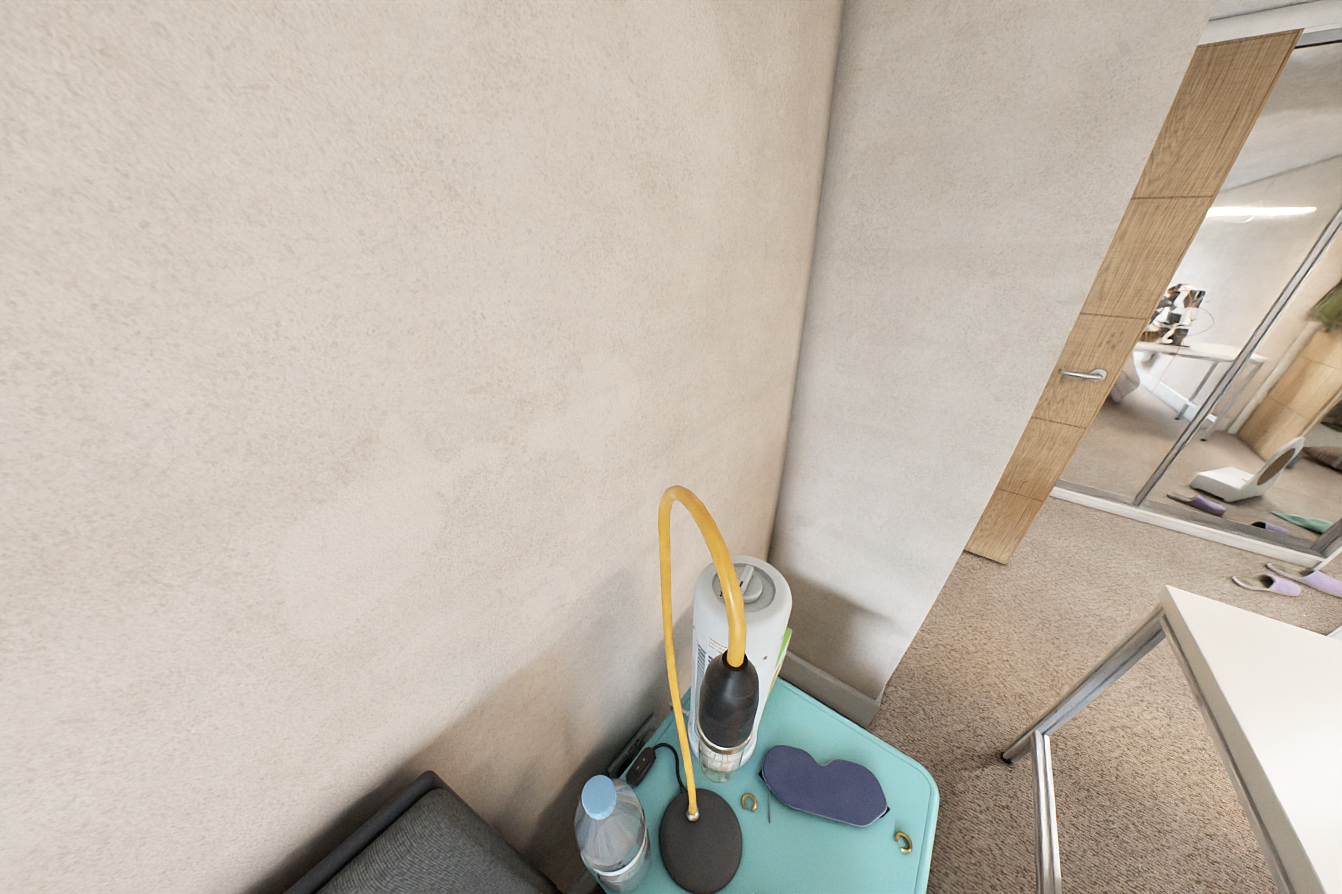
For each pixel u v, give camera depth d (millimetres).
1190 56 356
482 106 219
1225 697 480
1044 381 566
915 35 493
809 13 461
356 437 224
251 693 212
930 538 796
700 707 241
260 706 218
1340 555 1661
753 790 526
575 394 359
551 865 637
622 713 668
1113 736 1059
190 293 151
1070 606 1512
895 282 650
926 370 676
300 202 170
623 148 310
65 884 161
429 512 278
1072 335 1278
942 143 528
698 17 323
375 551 253
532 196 264
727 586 198
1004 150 488
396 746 309
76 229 122
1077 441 1387
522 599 384
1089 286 489
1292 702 462
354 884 230
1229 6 1149
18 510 128
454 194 224
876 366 732
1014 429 619
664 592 349
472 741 383
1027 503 1586
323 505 219
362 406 222
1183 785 928
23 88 104
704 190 411
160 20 120
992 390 619
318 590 229
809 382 839
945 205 558
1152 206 1030
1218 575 1604
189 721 190
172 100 129
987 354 603
